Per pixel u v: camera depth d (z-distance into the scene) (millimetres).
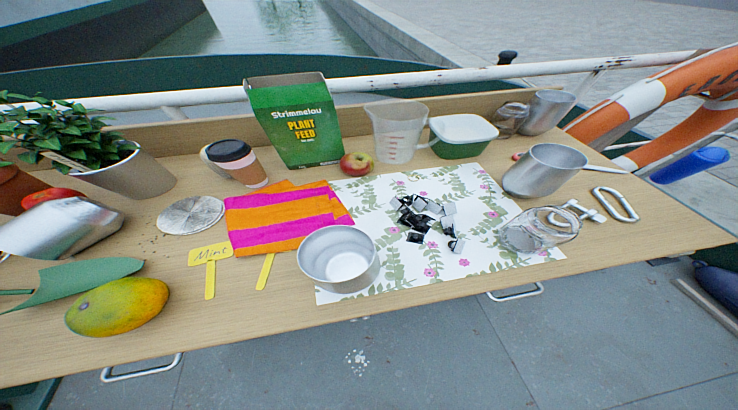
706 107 651
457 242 303
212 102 429
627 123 720
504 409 770
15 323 265
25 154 285
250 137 478
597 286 1050
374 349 892
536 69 492
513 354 876
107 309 221
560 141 506
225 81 2573
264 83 334
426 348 893
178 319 266
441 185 410
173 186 419
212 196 402
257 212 365
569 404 777
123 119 2213
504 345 896
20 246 267
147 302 241
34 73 2092
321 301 275
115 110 410
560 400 784
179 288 291
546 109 448
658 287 1043
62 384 830
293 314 268
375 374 839
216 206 378
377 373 841
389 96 2494
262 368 856
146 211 380
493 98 501
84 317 215
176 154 483
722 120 665
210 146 337
